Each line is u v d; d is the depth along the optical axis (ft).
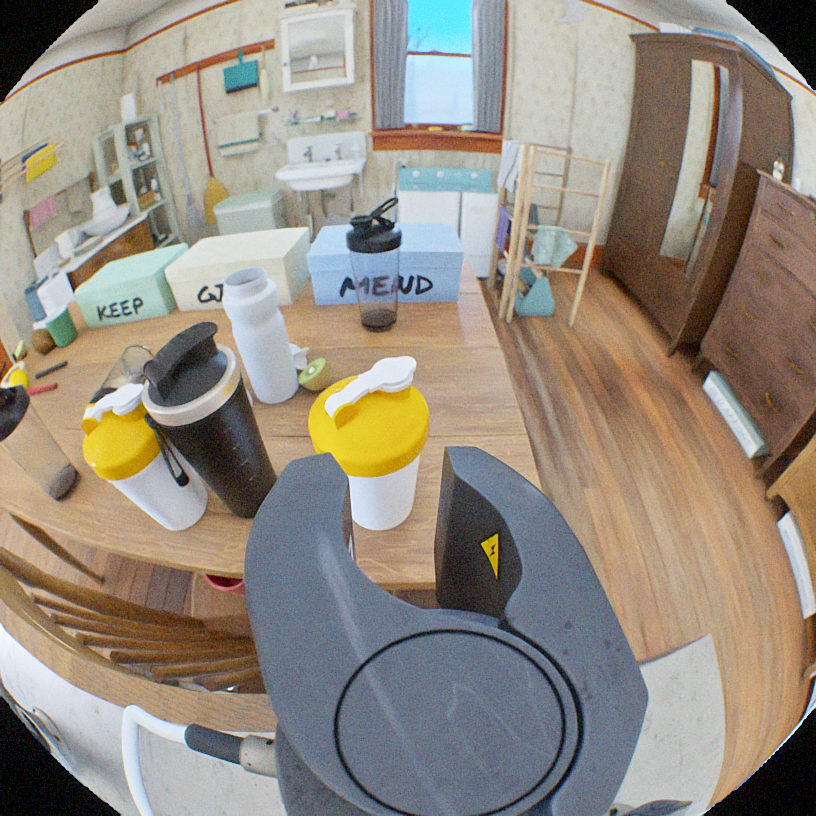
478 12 4.483
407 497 1.185
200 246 2.494
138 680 0.328
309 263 2.202
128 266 2.392
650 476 4.221
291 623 0.190
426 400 1.769
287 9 4.098
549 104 6.094
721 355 4.888
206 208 7.456
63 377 1.941
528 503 0.307
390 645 0.182
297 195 7.691
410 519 1.321
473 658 0.175
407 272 2.290
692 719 0.601
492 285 7.711
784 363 3.410
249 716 0.353
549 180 7.445
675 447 4.549
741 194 3.626
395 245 1.803
